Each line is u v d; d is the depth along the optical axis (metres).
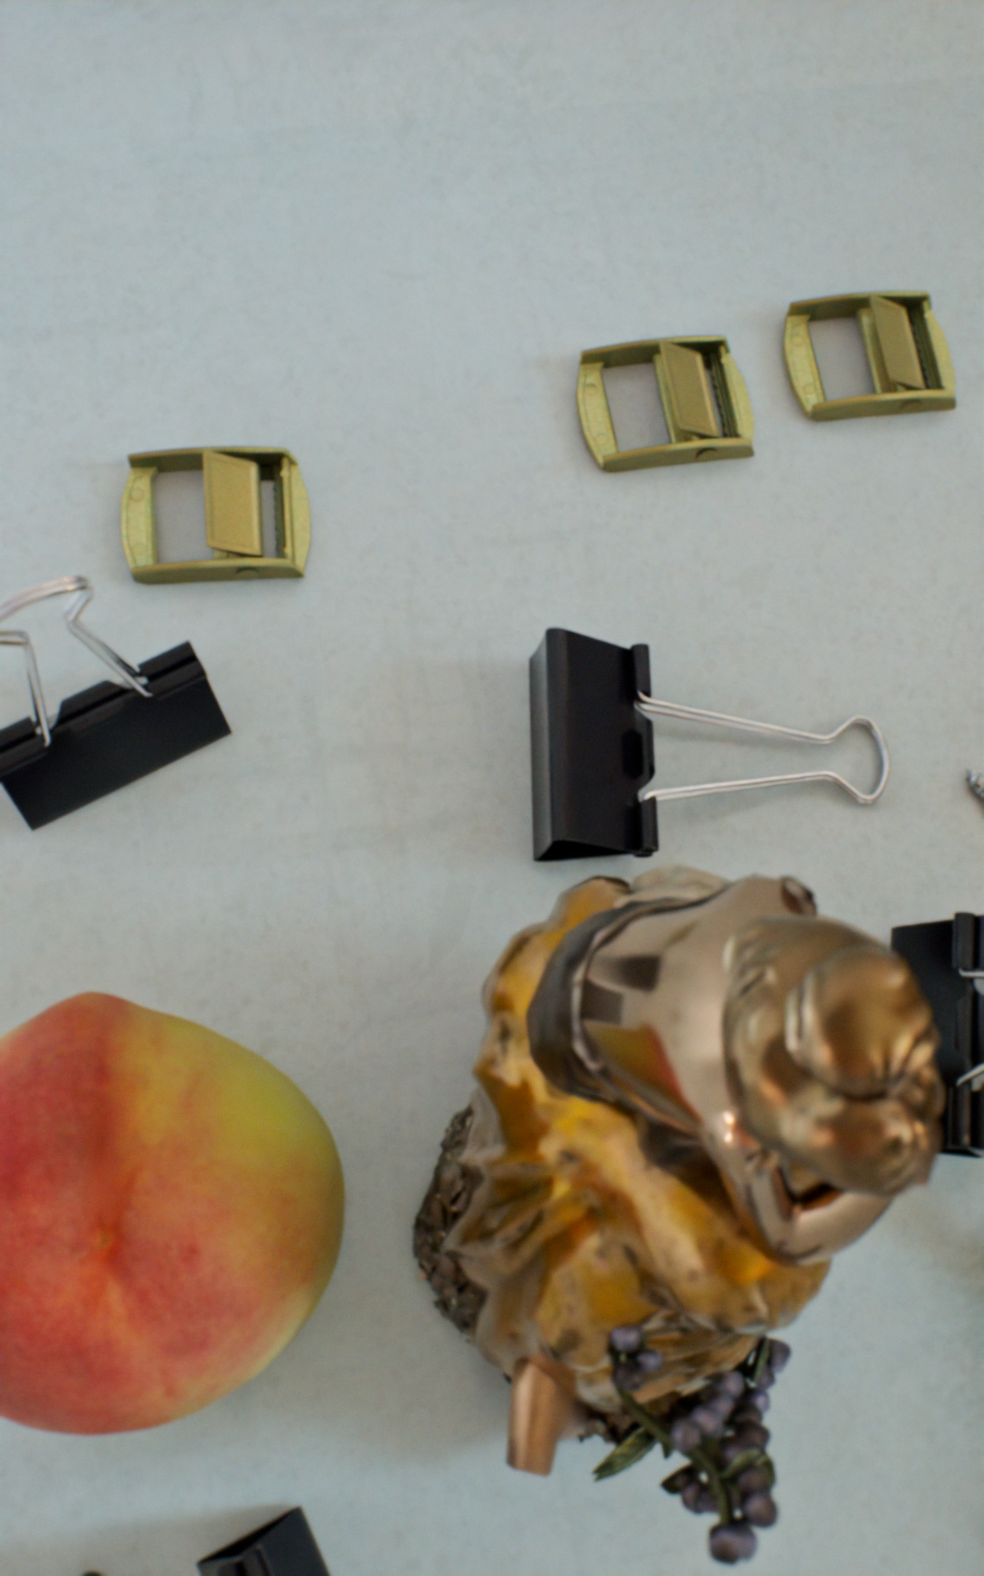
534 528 0.381
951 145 0.425
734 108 0.422
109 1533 0.307
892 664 0.379
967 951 0.328
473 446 0.385
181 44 0.398
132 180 0.398
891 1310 0.334
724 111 0.421
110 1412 0.260
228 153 0.403
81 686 0.359
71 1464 0.311
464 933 0.350
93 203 0.395
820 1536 0.319
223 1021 0.339
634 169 0.413
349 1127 0.335
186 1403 0.266
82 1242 0.256
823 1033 0.172
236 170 0.401
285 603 0.369
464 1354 0.323
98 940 0.342
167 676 0.332
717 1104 0.209
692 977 0.214
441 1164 0.325
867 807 0.367
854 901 0.360
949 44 0.431
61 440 0.376
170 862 0.349
